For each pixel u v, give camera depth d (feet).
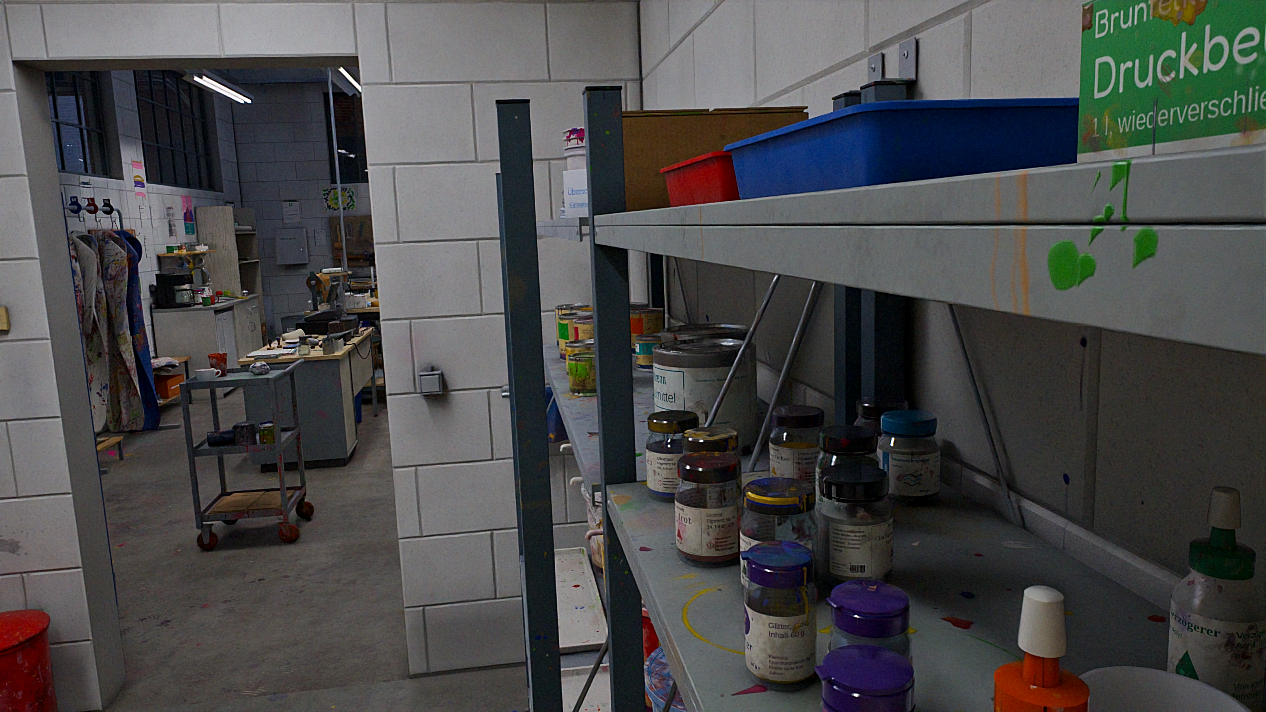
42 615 8.738
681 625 2.180
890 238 0.811
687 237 1.670
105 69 8.992
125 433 22.972
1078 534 2.561
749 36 5.425
